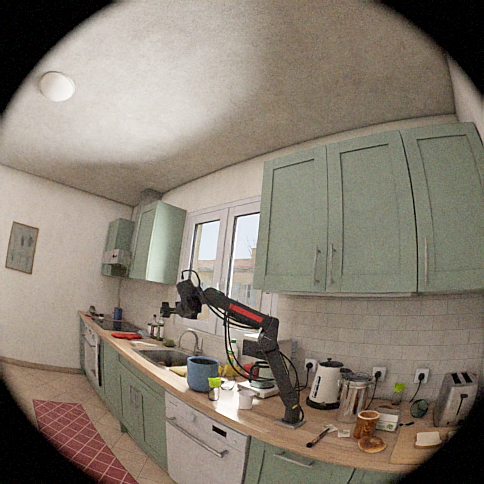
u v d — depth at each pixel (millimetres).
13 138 1414
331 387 984
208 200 2281
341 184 1094
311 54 917
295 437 699
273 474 692
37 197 2354
